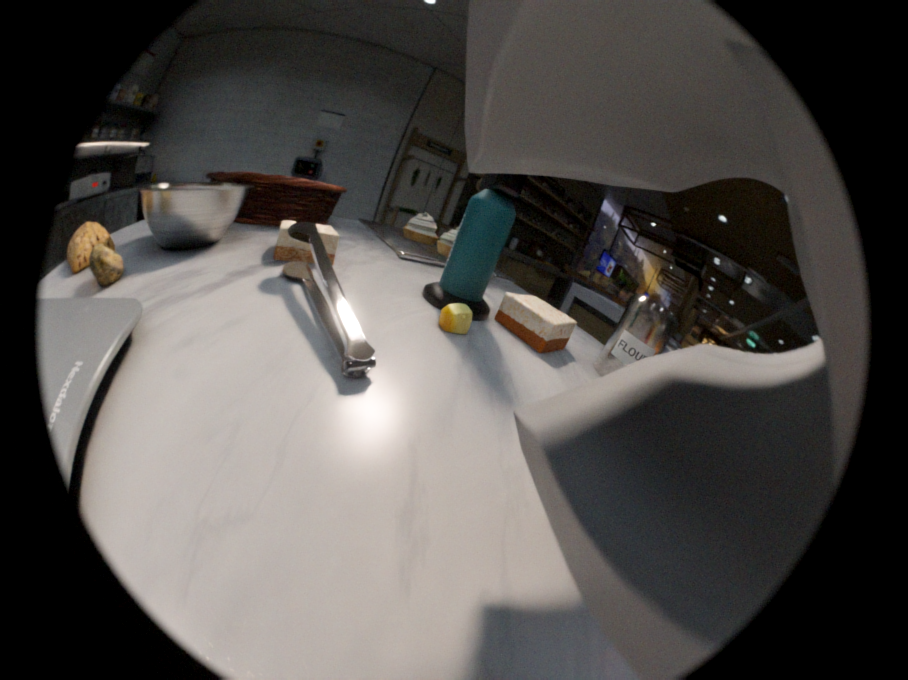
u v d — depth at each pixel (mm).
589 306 1477
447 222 2602
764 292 1446
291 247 218
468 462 99
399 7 596
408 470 85
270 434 71
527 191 2806
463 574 52
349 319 129
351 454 81
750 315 2479
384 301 221
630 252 4919
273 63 788
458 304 214
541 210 2915
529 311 252
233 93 767
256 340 109
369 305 202
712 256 2202
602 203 3543
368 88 1408
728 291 2682
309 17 512
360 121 1590
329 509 58
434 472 88
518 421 55
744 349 4693
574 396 57
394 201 2207
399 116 1711
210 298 116
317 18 558
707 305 4815
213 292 122
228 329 104
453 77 1619
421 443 100
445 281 261
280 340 119
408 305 232
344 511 60
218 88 623
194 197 119
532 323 250
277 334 122
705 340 8558
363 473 76
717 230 1556
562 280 3533
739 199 842
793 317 954
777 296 1160
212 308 109
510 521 75
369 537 55
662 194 1889
